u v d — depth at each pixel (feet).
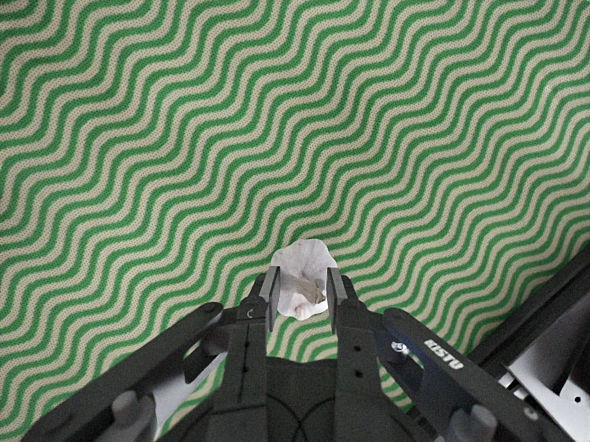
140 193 0.583
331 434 0.174
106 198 0.578
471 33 0.607
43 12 0.539
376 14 0.587
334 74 0.592
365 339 0.244
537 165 0.646
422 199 0.632
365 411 0.165
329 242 0.624
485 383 0.214
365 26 0.588
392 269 0.642
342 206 0.619
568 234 0.668
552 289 0.642
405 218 0.633
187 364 0.299
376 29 0.590
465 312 0.666
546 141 0.643
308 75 0.588
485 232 0.651
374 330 0.305
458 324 0.667
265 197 0.604
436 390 0.237
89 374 0.609
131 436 0.188
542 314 0.628
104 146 0.569
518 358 0.554
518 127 0.634
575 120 0.643
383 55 0.596
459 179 0.635
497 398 0.200
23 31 0.539
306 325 0.638
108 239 0.586
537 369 0.559
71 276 0.587
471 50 0.610
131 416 0.195
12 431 0.607
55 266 0.583
